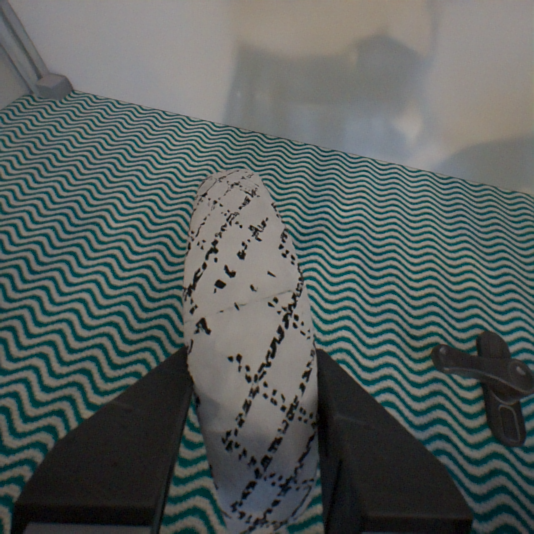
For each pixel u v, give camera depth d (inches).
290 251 4.72
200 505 7.76
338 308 11.20
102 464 2.62
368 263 12.46
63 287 11.17
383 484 2.84
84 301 10.89
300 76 14.25
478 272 12.45
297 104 15.39
